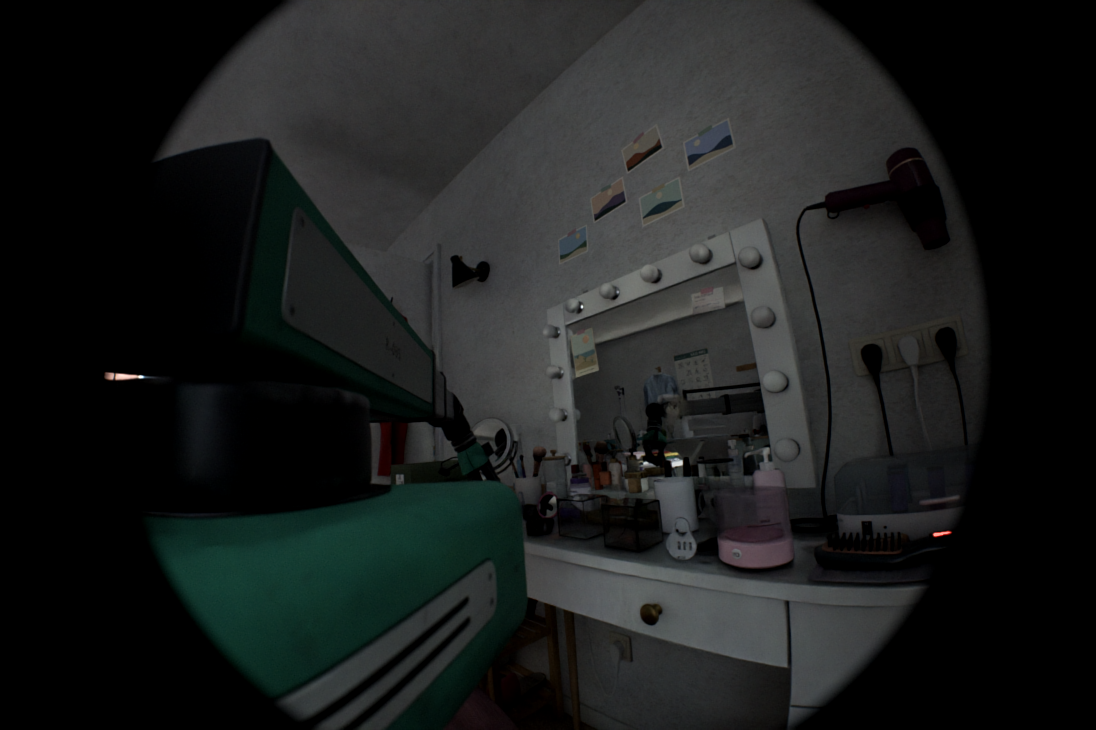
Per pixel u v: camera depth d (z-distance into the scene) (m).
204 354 0.148
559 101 1.562
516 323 1.627
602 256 1.311
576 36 1.400
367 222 2.530
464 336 1.929
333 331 0.216
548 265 1.511
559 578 0.730
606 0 1.256
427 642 0.115
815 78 0.839
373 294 0.290
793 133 0.881
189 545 0.074
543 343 1.489
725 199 1.007
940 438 0.629
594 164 1.379
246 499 0.132
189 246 0.135
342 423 0.175
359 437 0.187
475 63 1.486
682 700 0.935
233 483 0.129
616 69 1.339
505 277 1.717
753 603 0.474
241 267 0.136
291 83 1.434
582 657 1.199
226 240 0.137
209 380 0.133
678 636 0.543
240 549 0.078
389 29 1.287
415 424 1.993
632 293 1.138
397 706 0.095
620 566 0.619
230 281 0.134
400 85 1.545
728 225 0.996
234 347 0.143
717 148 1.031
